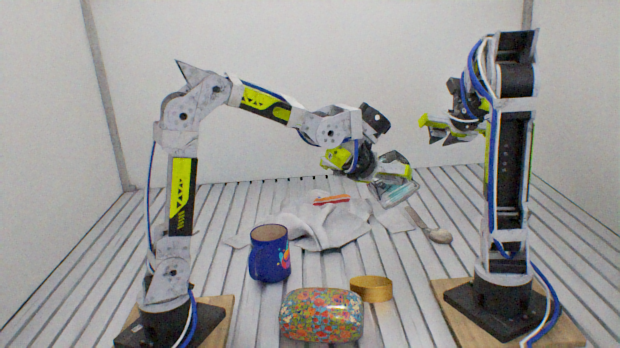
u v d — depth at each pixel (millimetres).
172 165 720
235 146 1523
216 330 832
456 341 778
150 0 1364
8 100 984
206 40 1406
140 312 788
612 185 1073
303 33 1405
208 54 1420
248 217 1298
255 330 847
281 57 1428
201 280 1016
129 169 1543
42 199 1081
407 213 1248
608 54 1052
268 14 1384
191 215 753
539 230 1112
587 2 1113
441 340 788
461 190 1372
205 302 913
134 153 1524
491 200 750
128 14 1376
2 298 918
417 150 1541
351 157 834
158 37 1400
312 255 1080
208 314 852
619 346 746
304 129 782
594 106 1117
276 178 1565
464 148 1542
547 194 1296
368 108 836
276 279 984
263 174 1559
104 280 1045
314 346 797
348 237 1140
